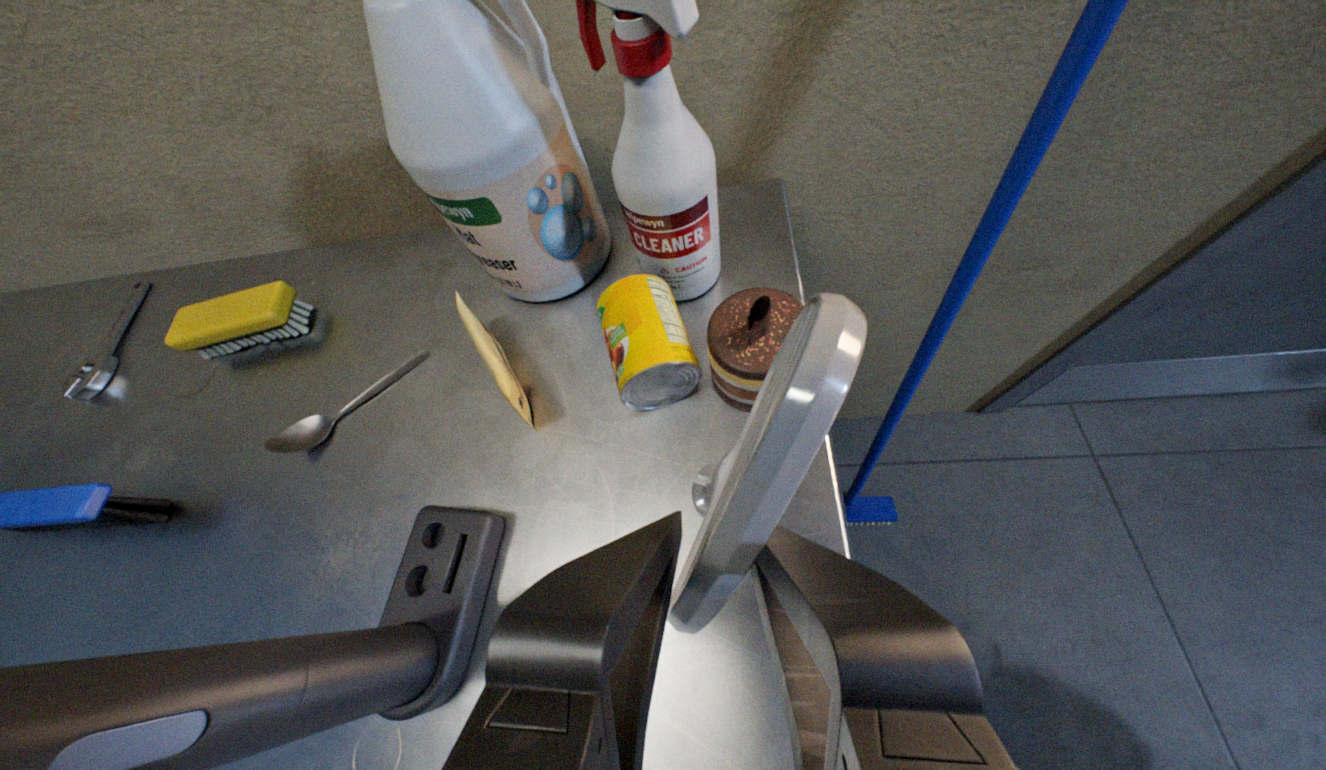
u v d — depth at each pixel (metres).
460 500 0.389
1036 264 0.667
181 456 0.473
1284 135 0.477
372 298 0.530
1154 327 0.825
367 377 0.475
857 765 0.053
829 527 0.324
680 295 0.430
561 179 0.368
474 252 0.418
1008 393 1.077
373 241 0.581
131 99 0.448
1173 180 0.530
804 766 0.080
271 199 0.562
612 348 0.359
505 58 0.303
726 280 0.444
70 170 0.525
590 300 0.466
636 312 0.352
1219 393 1.098
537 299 0.464
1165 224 0.593
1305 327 0.822
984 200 0.558
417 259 0.548
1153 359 0.938
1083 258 0.655
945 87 0.433
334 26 0.388
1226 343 0.877
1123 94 0.438
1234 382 1.037
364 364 0.484
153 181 0.538
